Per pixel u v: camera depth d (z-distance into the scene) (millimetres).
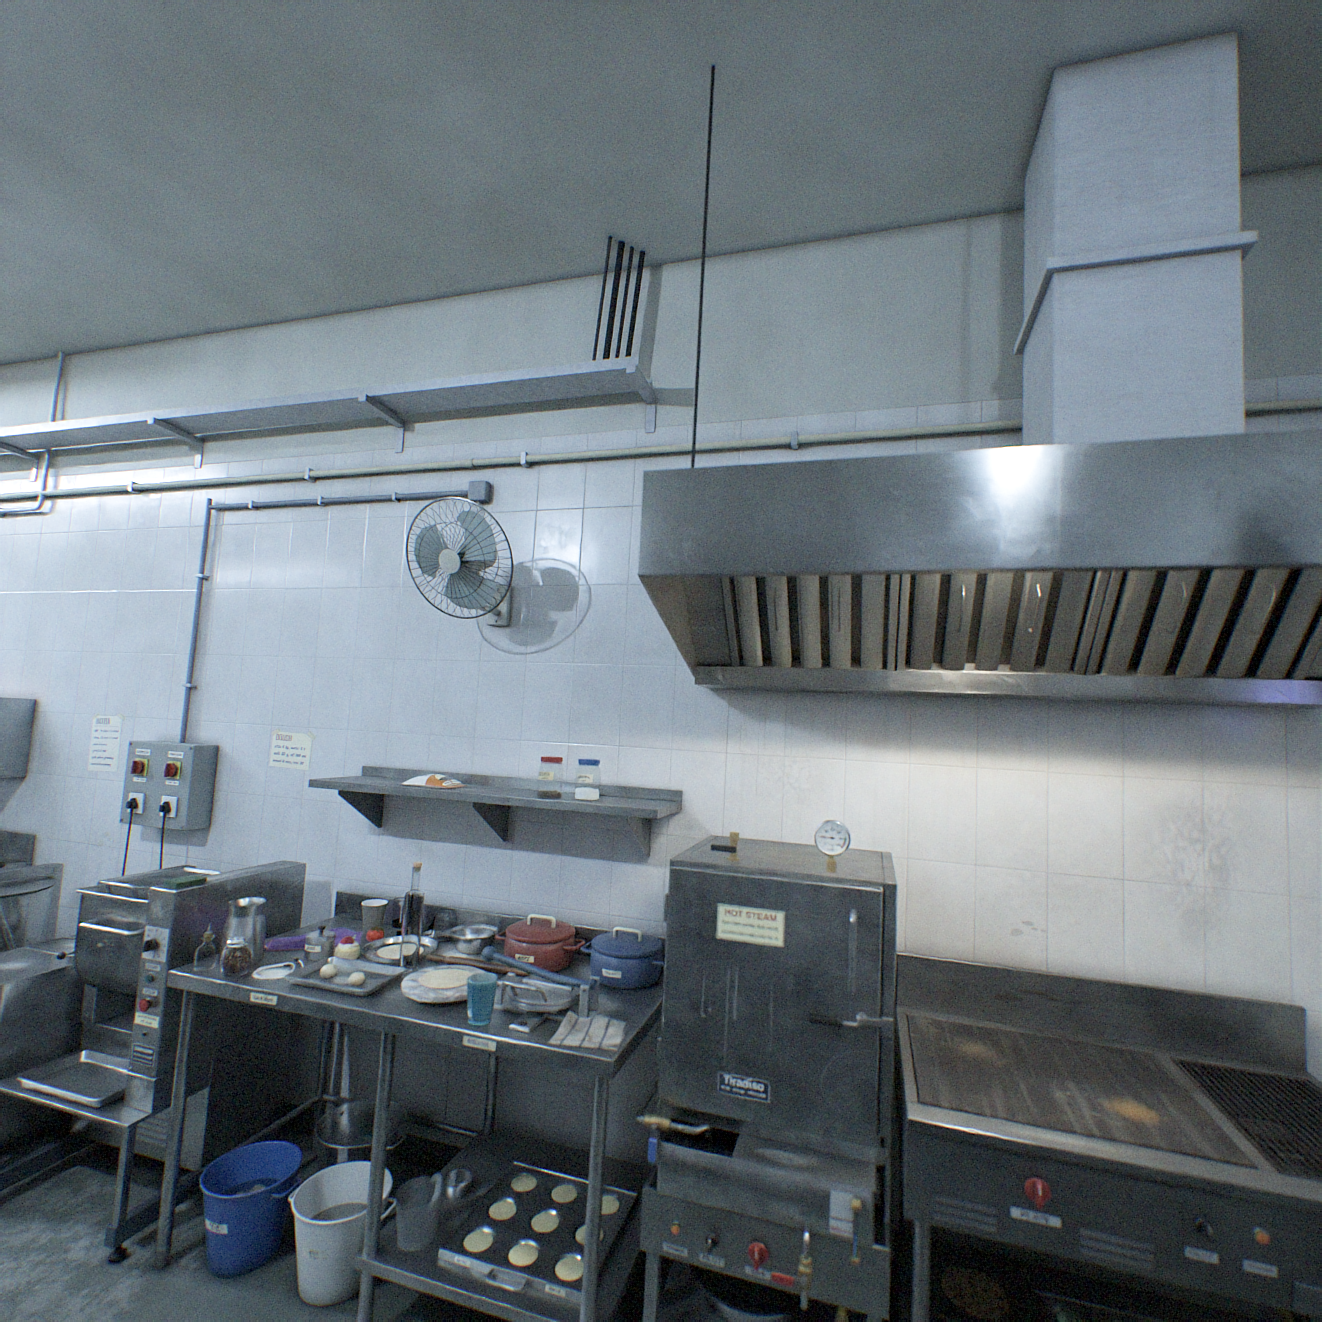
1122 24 1655
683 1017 1722
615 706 2475
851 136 2001
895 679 2017
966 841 2105
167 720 3078
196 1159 2264
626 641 2487
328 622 2877
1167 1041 1869
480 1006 1784
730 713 2353
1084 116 1736
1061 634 1825
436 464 2750
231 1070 2356
